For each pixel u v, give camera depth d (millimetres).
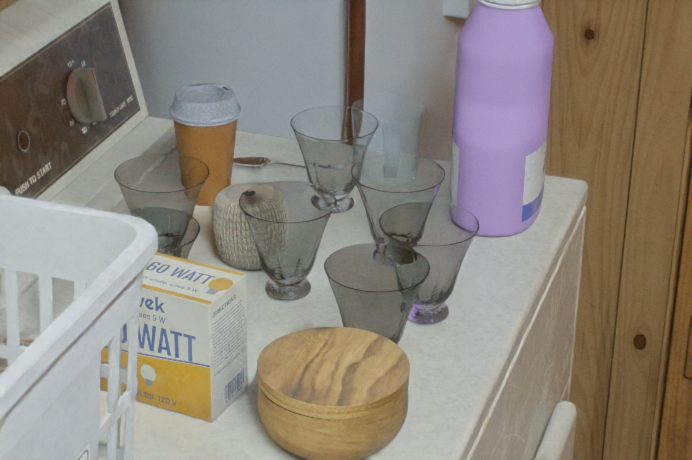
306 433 1332
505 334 1558
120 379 1121
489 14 1690
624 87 2570
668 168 2587
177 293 1379
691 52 2496
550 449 1777
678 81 2522
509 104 1702
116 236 1081
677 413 2819
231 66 2108
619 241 2684
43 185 1789
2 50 1755
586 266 2722
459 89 1728
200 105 1738
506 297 1624
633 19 2519
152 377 1422
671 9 2478
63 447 1000
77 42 1877
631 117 2587
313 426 1327
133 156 1916
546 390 1804
